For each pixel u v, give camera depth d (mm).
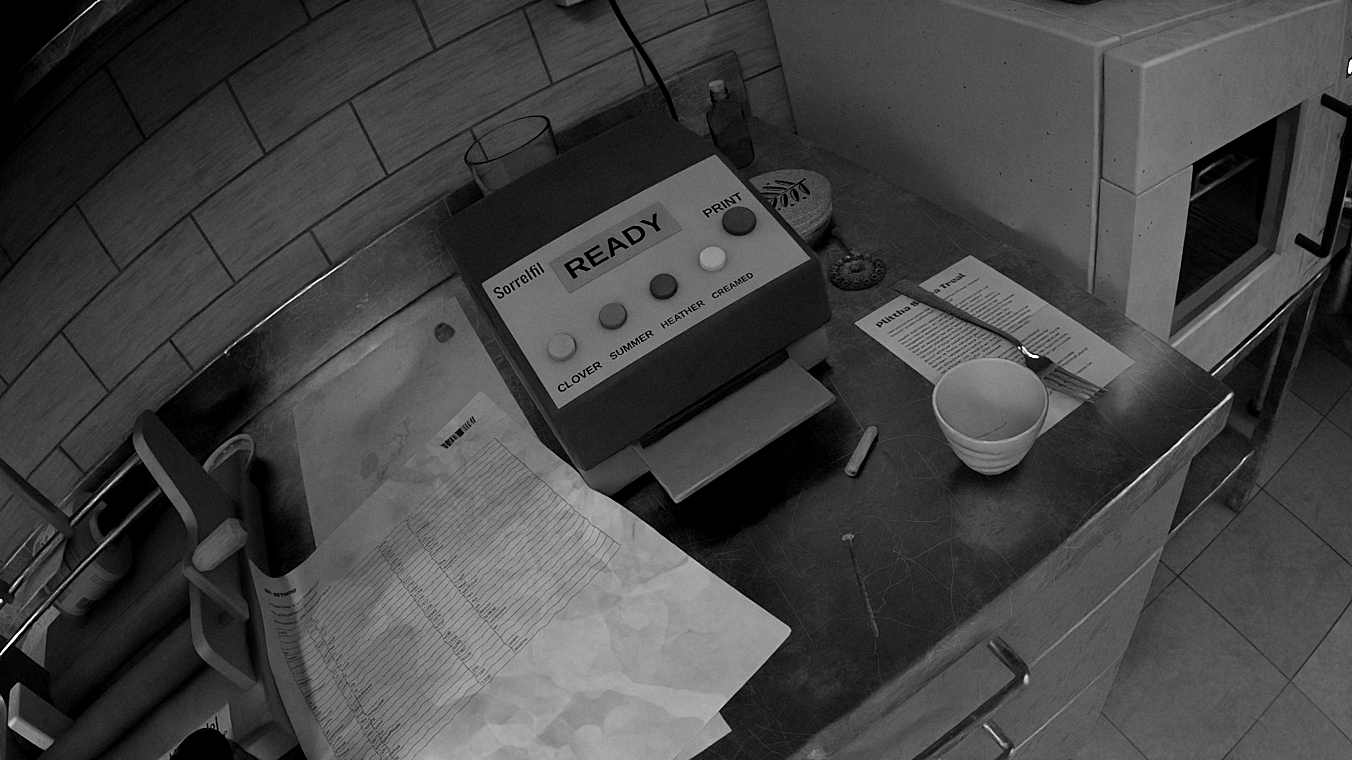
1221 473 1232
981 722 492
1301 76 575
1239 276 773
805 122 891
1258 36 497
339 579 556
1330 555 1269
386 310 773
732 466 498
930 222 673
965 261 630
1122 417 502
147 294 591
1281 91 569
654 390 486
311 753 460
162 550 558
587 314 477
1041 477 487
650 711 442
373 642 511
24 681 453
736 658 454
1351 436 1410
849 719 426
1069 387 518
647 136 547
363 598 539
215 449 725
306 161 630
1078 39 479
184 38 465
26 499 388
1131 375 523
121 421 639
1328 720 1090
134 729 441
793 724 424
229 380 695
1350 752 1043
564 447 531
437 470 604
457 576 532
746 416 516
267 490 652
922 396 548
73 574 429
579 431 472
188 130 526
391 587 539
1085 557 538
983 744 694
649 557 508
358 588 546
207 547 403
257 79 543
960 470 504
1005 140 624
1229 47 485
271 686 449
